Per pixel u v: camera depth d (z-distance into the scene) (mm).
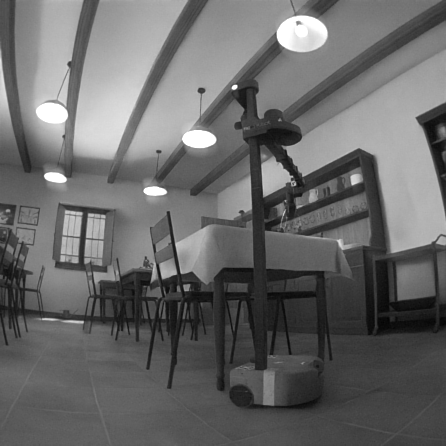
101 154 4963
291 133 1187
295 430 717
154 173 5894
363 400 878
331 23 2284
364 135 3430
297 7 2141
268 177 5321
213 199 7023
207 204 6917
